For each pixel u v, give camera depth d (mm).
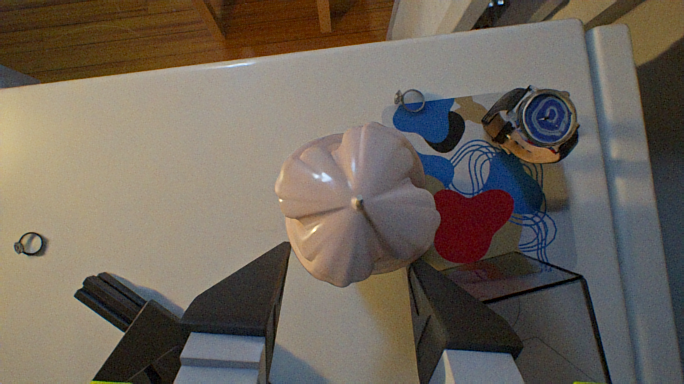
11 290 270
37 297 270
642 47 369
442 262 267
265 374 107
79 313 269
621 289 270
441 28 512
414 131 271
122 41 1208
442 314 111
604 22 401
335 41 1206
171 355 233
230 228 271
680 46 329
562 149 217
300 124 274
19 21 1211
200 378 89
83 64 1205
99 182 272
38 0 1213
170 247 271
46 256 271
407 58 275
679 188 348
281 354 268
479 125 271
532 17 448
